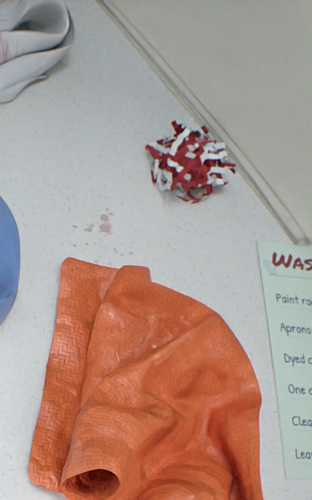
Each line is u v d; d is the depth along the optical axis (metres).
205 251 0.531
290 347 0.516
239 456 0.444
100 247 0.517
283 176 0.557
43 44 0.529
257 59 0.599
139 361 0.442
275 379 0.506
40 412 0.463
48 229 0.514
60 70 0.563
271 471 0.485
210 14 0.607
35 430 0.460
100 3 0.594
